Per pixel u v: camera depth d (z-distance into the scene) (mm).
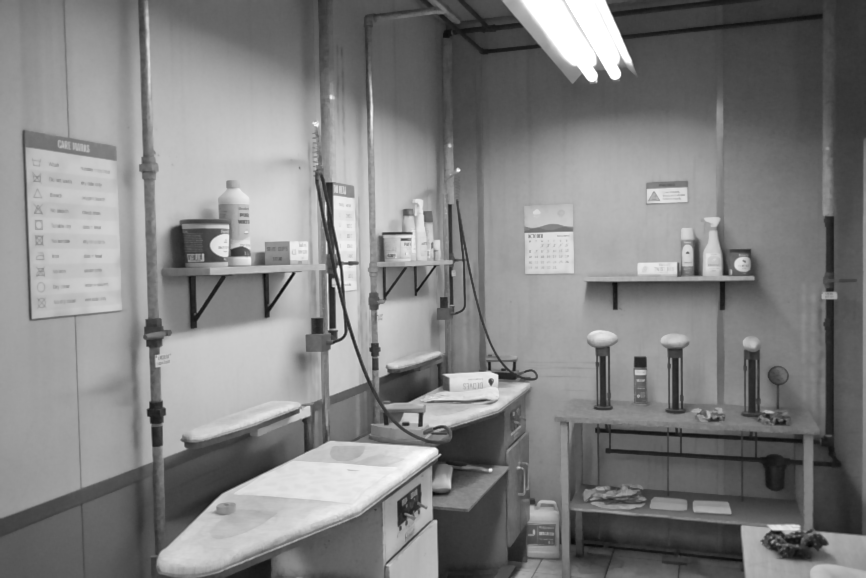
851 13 3786
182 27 2237
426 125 4132
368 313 3431
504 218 4378
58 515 1809
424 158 4102
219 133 2403
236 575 2479
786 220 3916
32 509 1737
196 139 2296
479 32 4378
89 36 1904
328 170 2893
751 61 3937
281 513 1985
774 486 3689
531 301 4349
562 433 3740
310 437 2708
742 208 3980
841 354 3862
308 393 2922
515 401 3681
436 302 4270
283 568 2384
